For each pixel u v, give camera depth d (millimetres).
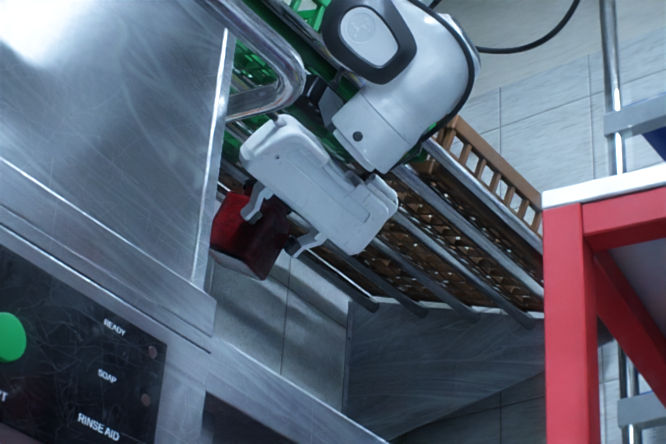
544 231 969
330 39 1520
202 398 1030
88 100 1035
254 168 1515
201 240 1102
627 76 2587
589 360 910
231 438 1302
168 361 1010
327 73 1770
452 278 2368
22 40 992
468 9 2948
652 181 947
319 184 1559
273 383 1174
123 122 1062
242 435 1294
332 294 2617
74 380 922
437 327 2505
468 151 1999
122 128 1059
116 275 989
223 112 1175
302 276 2551
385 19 1499
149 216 1057
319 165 1541
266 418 1153
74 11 1049
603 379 2303
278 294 2473
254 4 1670
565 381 901
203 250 1100
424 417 2425
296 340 2479
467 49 1503
